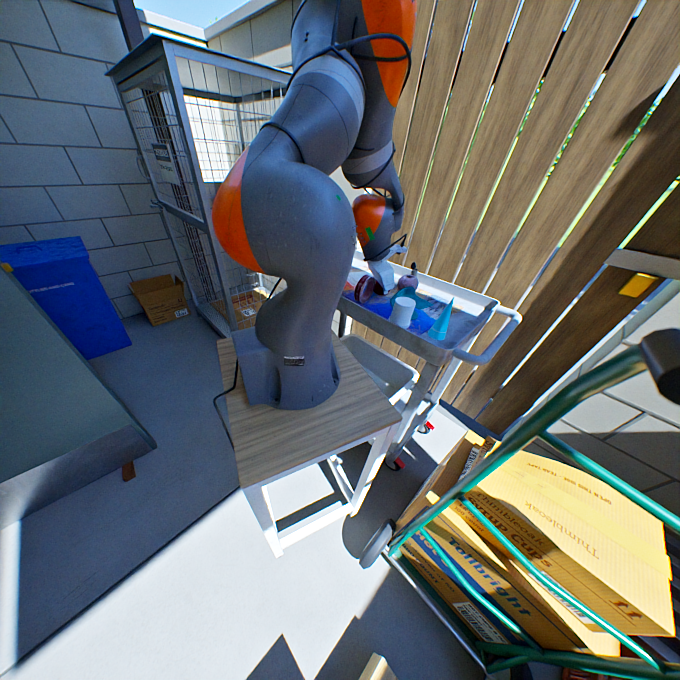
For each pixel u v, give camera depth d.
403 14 0.381
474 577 0.658
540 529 0.486
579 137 0.712
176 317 2.149
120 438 1.060
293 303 0.404
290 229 0.315
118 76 1.162
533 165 0.803
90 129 1.488
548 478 0.581
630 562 0.452
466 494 0.586
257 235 0.329
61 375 0.796
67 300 1.449
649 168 0.649
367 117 0.496
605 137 0.679
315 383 0.521
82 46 1.328
